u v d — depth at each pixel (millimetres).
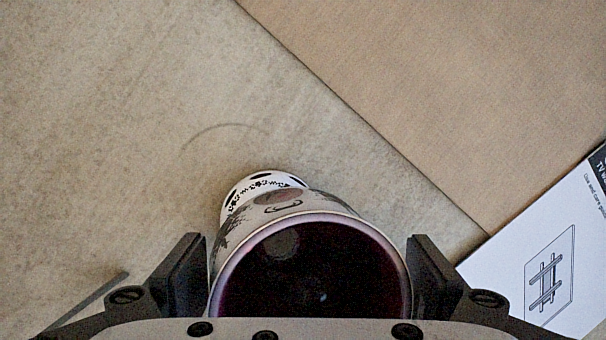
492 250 302
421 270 132
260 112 261
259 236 127
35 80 233
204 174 259
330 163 275
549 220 309
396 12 265
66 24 232
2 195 238
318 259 210
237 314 176
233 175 263
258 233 127
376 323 85
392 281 145
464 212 299
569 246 318
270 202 158
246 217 151
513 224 302
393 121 275
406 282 140
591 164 309
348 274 194
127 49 240
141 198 254
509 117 292
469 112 286
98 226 251
